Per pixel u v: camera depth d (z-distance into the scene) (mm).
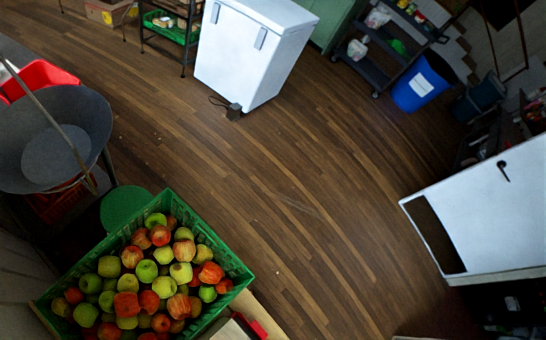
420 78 1343
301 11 914
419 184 1689
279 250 1605
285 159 1678
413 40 2040
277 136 1700
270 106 1733
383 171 1690
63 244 1606
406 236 1628
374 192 1664
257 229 1618
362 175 1679
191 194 1640
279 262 1597
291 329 1553
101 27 1854
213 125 1702
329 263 1598
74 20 1880
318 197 1649
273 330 842
